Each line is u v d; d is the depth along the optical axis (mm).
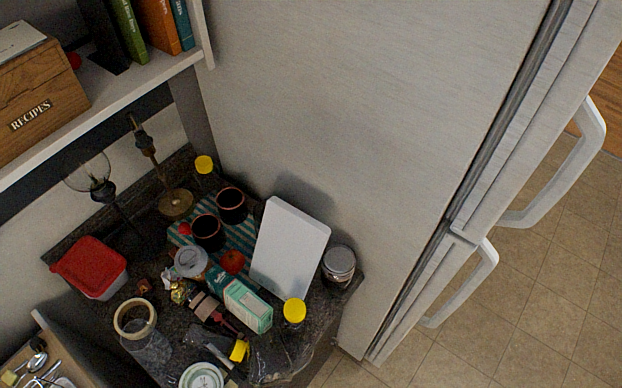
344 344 1590
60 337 868
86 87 604
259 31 631
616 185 2256
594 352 1631
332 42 548
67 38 657
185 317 856
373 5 465
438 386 1574
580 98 377
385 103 563
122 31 598
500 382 1574
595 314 1746
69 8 630
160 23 606
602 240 2008
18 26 487
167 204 1016
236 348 767
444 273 762
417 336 1710
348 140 675
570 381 1558
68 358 790
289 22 575
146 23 635
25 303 878
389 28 473
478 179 548
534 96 412
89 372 826
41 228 820
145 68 633
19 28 482
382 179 688
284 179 933
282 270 828
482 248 694
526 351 1652
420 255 784
